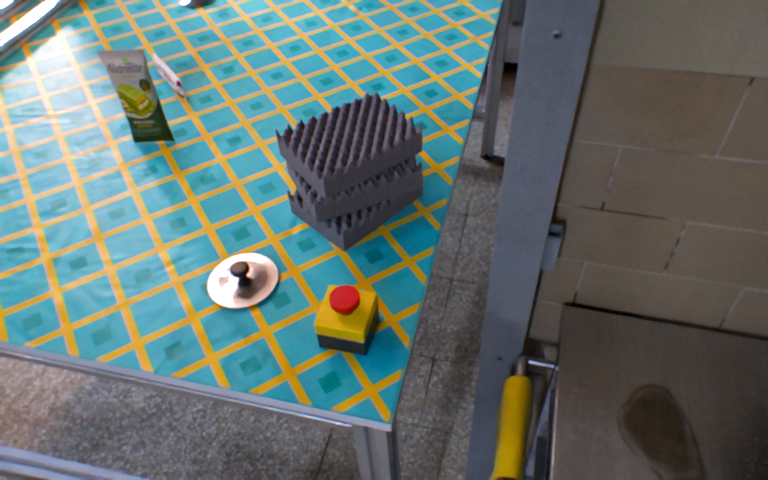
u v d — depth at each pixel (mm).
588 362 840
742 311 855
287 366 816
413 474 1595
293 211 1007
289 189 1054
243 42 1397
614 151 716
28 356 902
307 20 1457
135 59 1029
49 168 1112
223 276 914
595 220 799
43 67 1347
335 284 908
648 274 847
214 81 1291
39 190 1072
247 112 1212
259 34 1419
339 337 803
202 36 1420
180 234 989
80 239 988
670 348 851
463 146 1119
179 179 1081
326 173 863
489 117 2304
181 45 1395
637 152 710
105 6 1535
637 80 647
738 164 690
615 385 815
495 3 1483
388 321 860
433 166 1084
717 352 845
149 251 966
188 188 1064
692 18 589
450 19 1438
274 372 810
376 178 928
